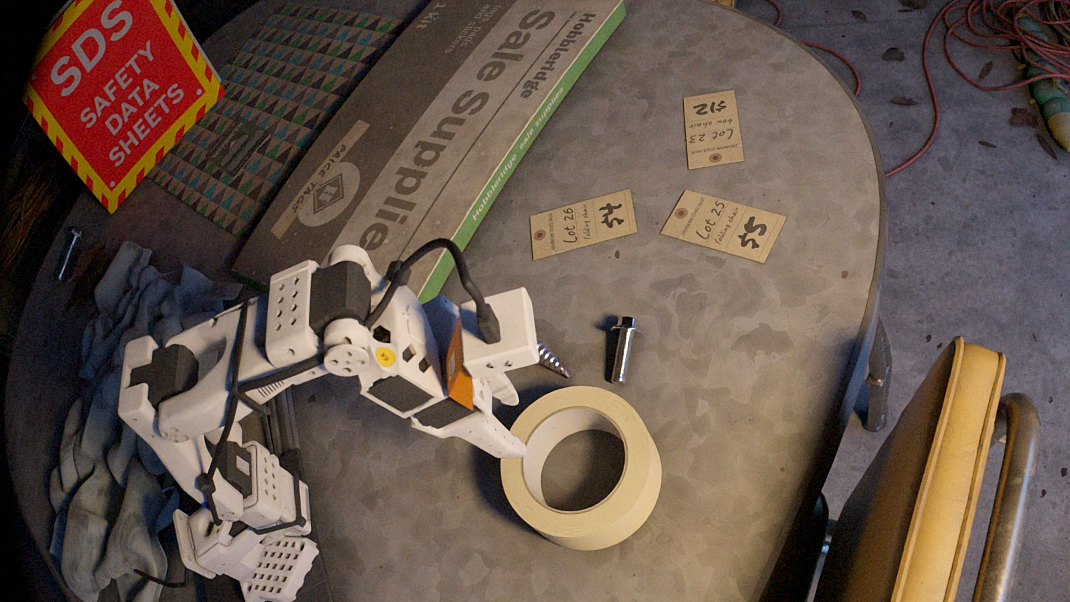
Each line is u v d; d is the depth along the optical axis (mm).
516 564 524
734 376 601
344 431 567
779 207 679
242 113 765
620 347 594
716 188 689
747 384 598
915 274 1558
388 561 517
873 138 719
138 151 692
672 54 778
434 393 363
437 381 369
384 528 530
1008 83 1833
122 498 502
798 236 665
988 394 492
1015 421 488
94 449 489
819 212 677
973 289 1544
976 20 1951
